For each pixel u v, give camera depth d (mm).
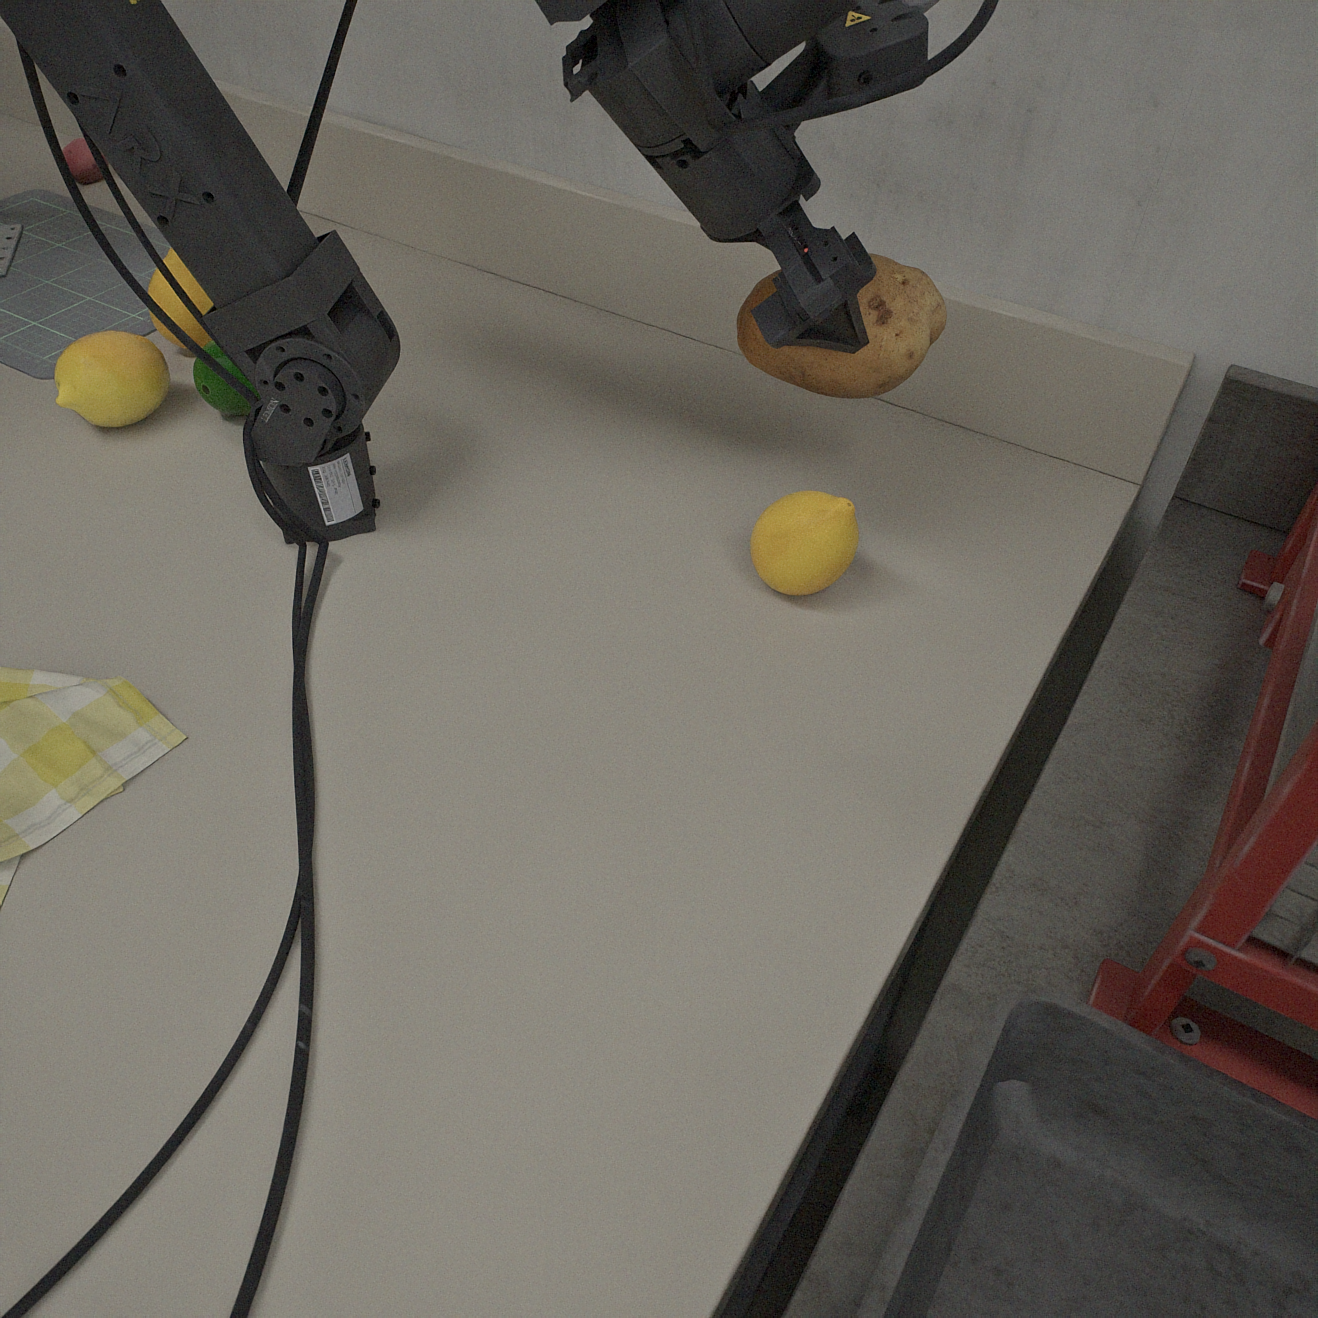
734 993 456
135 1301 367
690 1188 400
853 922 483
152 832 504
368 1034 438
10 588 620
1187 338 680
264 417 591
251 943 465
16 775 512
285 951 457
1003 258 711
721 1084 428
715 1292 375
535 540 668
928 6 489
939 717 574
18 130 1121
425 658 592
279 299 553
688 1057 435
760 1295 1186
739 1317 1020
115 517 670
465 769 537
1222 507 712
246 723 554
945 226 718
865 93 439
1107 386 705
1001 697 586
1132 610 641
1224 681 601
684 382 809
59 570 633
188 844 500
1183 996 454
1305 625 487
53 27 480
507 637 606
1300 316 640
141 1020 439
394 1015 444
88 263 908
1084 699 587
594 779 536
